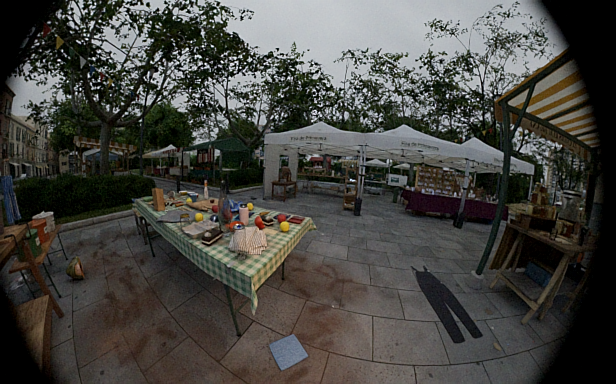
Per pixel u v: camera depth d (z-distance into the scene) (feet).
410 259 5.397
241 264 1.873
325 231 8.749
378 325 2.649
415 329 2.243
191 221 2.992
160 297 2.735
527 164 4.319
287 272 4.942
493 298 1.917
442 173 11.374
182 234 2.404
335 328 2.739
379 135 10.662
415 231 8.495
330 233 8.479
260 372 1.654
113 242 4.095
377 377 1.417
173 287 3.255
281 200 16.342
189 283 3.621
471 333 1.408
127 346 1.118
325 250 6.580
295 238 3.040
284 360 1.931
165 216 3.000
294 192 18.451
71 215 3.842
